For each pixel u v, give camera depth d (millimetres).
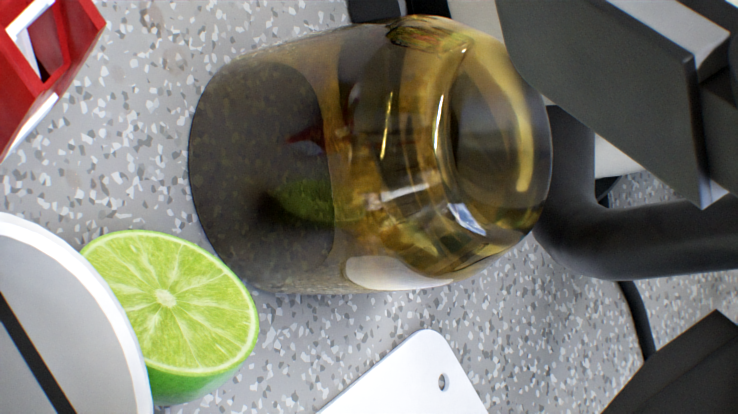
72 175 386
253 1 447
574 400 573
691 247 409
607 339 597
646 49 155
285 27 458
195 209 421
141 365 273
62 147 384
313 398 453
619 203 614
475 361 522
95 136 393
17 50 329
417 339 493
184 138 420
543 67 181
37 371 140
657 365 123
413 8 480
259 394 435
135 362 273
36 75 333
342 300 468
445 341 506
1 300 149
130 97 404
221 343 370
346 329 468
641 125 166
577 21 165
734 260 405
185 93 421
